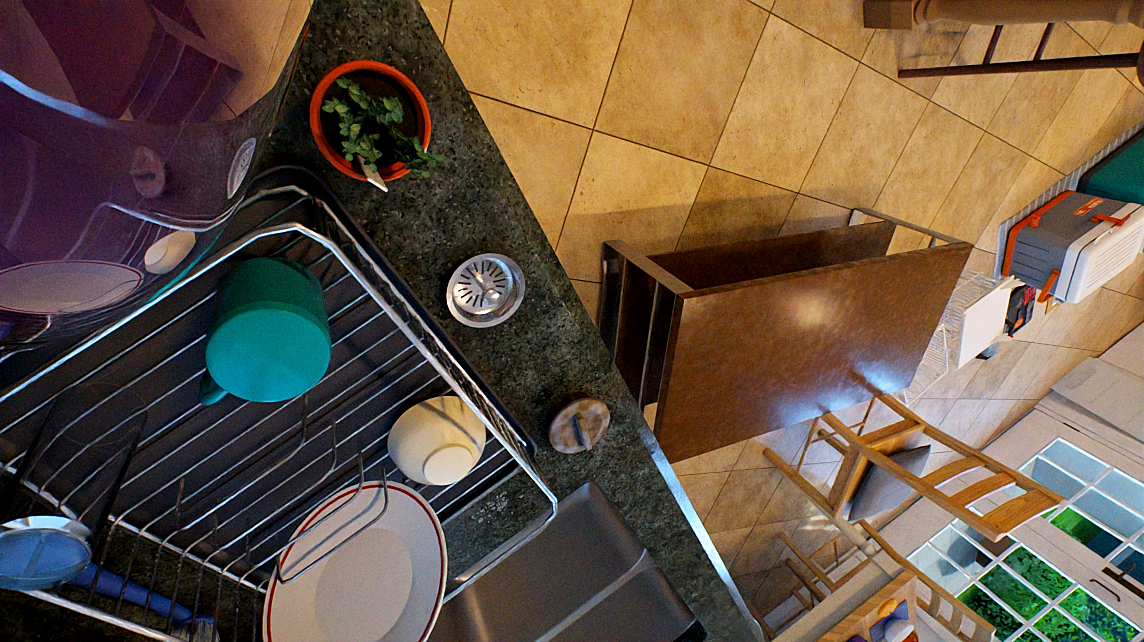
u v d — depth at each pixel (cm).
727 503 283.8
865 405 295.3
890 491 224.8
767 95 169.3
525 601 108.5
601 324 182.4
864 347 181.4
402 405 58.3
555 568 110.7
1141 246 265.9
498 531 75.7
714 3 147.4
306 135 42.6
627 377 180.9
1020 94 221.6
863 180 206.9
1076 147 258.7
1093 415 387.7
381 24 41.1
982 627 263.1
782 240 180.3
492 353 60.4
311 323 37.6
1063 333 363.4
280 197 43.6
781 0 155.4
